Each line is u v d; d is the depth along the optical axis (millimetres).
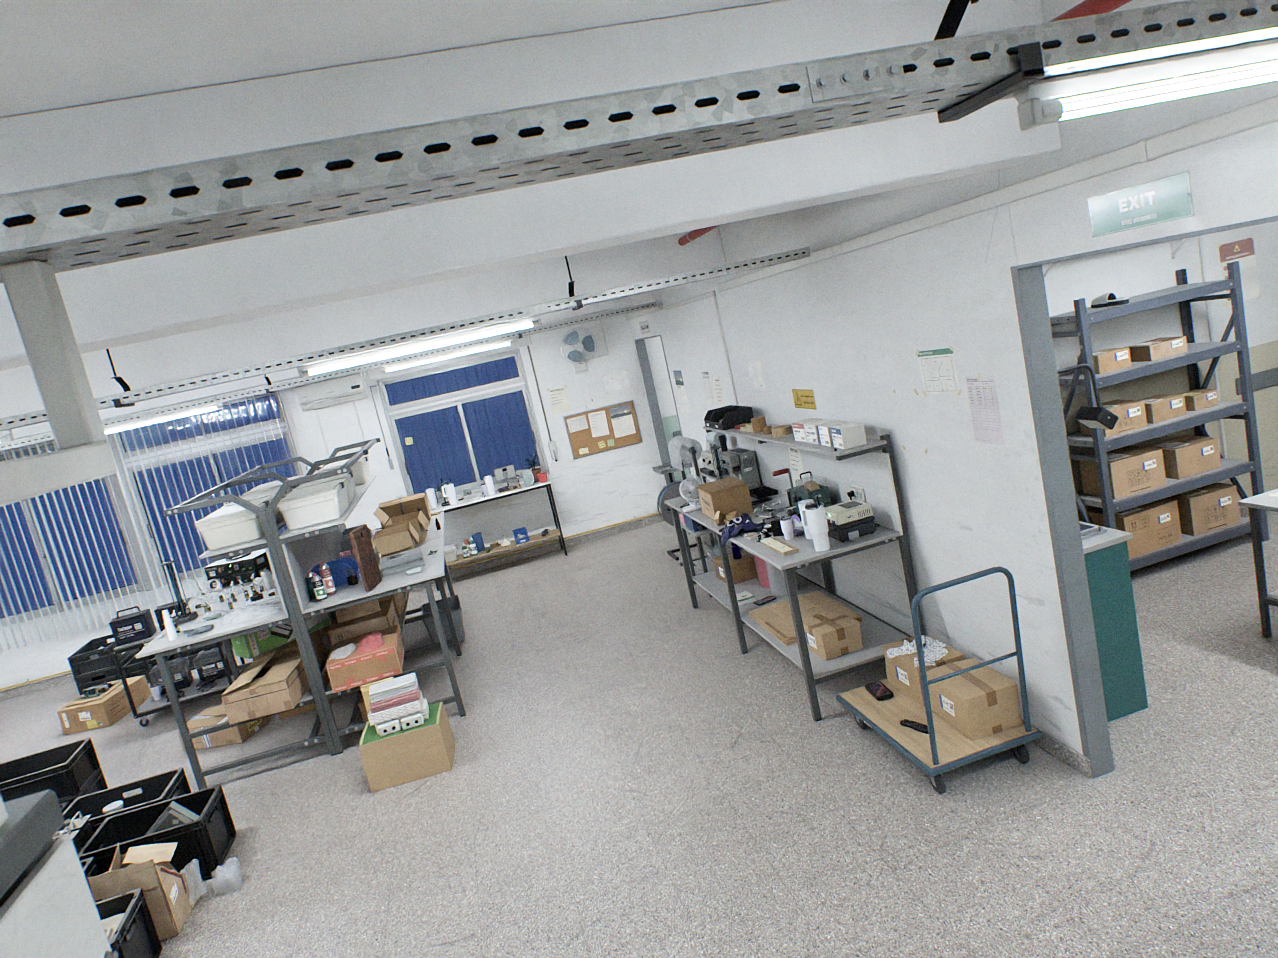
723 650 5820
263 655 5852
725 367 6887
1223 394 5957
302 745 5469
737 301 6249
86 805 4929
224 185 850
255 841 4622
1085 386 5219
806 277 5037
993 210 3296
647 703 5257
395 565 5987
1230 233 5834
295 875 4195
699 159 2598
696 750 4547
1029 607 3709
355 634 5950
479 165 894
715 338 6949
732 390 6807
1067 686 3586
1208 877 2899
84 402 888
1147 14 1056
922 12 2714
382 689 4944
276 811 4918
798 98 965
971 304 3576
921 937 2923
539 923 3439
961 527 4080
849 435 4465
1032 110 1099
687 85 935
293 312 5638
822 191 2698
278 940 3704
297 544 5668
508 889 3707
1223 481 6033
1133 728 3857
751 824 3785
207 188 838
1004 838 3325
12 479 710
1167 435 5883
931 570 4463
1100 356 5311
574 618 7225
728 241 6123
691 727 4818
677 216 2600
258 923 3862
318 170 859
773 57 2618
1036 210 3072
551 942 3312
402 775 4900
